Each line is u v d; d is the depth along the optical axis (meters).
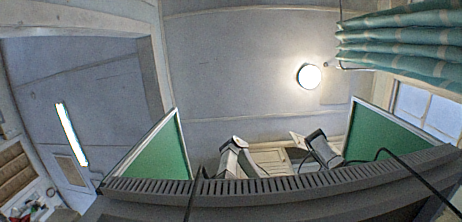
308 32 1.589
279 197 0.270
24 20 0.338
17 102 2.011
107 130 2.108
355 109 0.827
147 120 2.023
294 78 1.777
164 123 0.719
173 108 0.867
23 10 0.324
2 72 1.712
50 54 1.701
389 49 0.669
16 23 0.310
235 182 0.305
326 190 0.264
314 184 0.271
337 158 0.521
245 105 1.911
